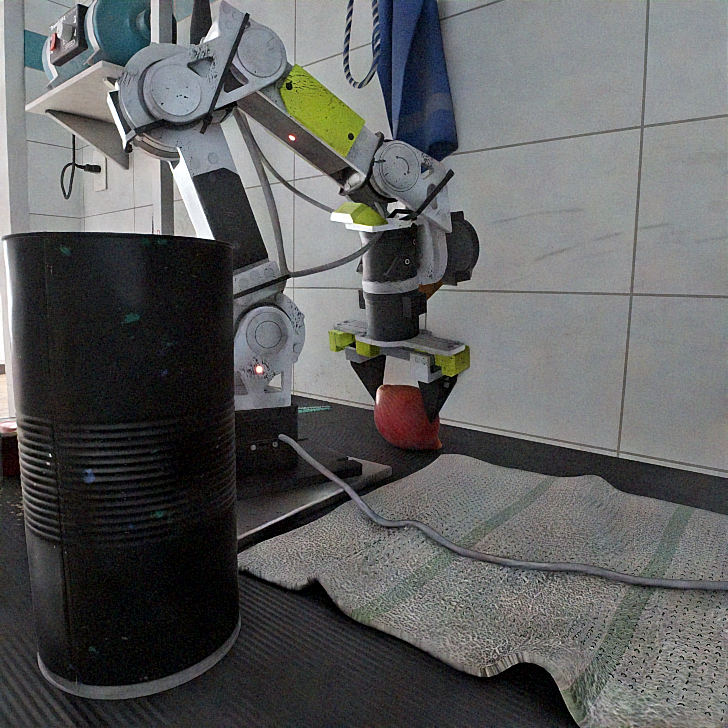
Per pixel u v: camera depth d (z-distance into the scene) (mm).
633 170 647
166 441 226
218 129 427
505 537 391
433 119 764
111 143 1350
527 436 769
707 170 597
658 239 637
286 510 417
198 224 463
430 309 851
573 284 707
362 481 488
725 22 569
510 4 721
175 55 396
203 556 246
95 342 211
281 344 462
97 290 208
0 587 316
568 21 676
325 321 997
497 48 739
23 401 222
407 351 545
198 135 421
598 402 701
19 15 1419
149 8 1037
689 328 626
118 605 227
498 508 441
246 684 245
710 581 318
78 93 1129
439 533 386
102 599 225
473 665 252
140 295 213
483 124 765
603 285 683
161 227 810
